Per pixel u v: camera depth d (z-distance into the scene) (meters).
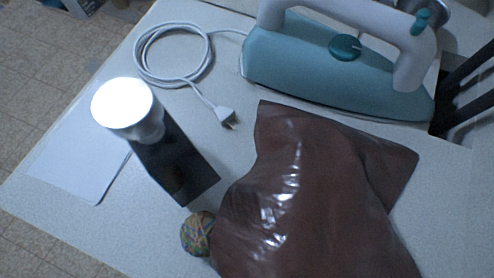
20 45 1.558
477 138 0.344
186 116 0.360
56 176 0.320
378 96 0.320
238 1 0.440
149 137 0.192
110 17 1.657
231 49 0.409
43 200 0.312
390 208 0.308
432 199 0.316
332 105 0.354
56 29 1.612
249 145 0.343
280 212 0.232
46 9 1.682
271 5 0.291
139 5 1.632
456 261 0.288
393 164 0.308
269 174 0.260
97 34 1.598
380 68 0.302
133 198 0.314
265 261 0.219
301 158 0.252
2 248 1.106
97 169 0.324
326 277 0.212
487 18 0.435
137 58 0.394
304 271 0.213
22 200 0.312
